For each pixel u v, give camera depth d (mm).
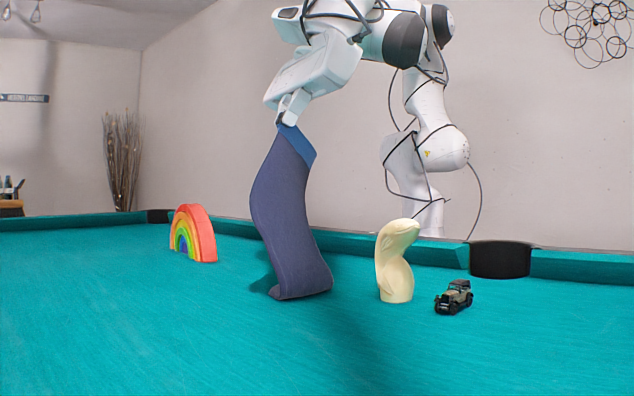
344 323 433
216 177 3147
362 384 291
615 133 1316
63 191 3688
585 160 1412
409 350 353
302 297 536
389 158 1108
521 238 1614
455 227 1832
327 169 2359
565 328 363
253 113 2815
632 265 462
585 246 1415
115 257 758
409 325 420
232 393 272
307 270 535
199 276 639
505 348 337
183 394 263
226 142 3045
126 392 253
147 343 351
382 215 2110
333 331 409
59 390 234
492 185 1704
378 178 2122
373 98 2128
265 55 2723
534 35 1525
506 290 531
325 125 2362
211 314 454
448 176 1852
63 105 3643
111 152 3815
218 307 482
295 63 606
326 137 2359
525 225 1601
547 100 1512
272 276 654
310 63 538
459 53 1781
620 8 1199
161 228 1265
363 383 293
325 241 875
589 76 1374
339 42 500
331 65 490
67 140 3703
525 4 1535
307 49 563
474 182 1763
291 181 563
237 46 2950
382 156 1127
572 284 525
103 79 3959
